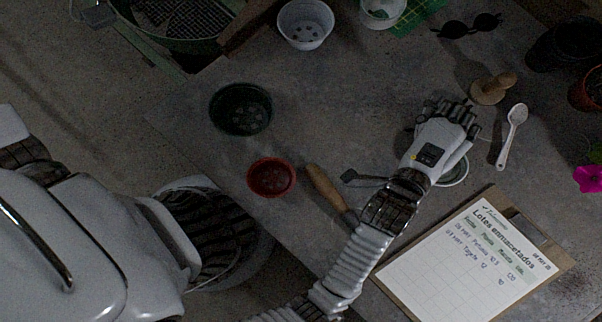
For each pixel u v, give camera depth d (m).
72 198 0.559
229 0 1.088
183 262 0.790
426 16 0.949
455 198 0.912
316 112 0.937
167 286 0.600
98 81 1.865
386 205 0.697
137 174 1.821
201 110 0.943
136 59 1.871
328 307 0.793
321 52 0.950
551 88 0.931
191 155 0.934
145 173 1.821
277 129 0.935
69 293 0.353
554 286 0.890
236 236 1.202
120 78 1.864
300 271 1.767
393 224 0.692
